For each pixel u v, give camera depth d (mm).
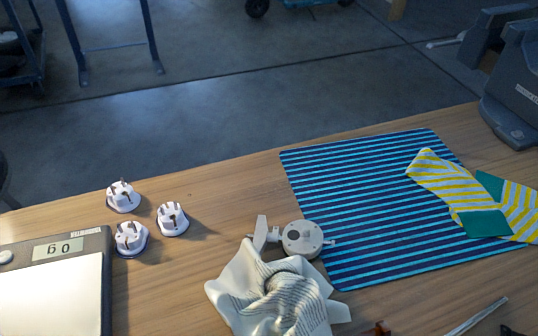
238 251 504
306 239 503
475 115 768
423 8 3437
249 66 2615
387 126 732
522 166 667
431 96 2443
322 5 3397
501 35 710
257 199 590
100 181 1821
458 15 3358
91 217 554
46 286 449
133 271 496
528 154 690
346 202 591
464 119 757
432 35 3060
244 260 499
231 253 521
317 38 2946
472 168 658
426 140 704
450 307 479
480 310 468
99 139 2031
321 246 504
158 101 2290
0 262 470
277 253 524
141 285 483
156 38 2846
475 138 716
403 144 693
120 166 1896
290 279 433
